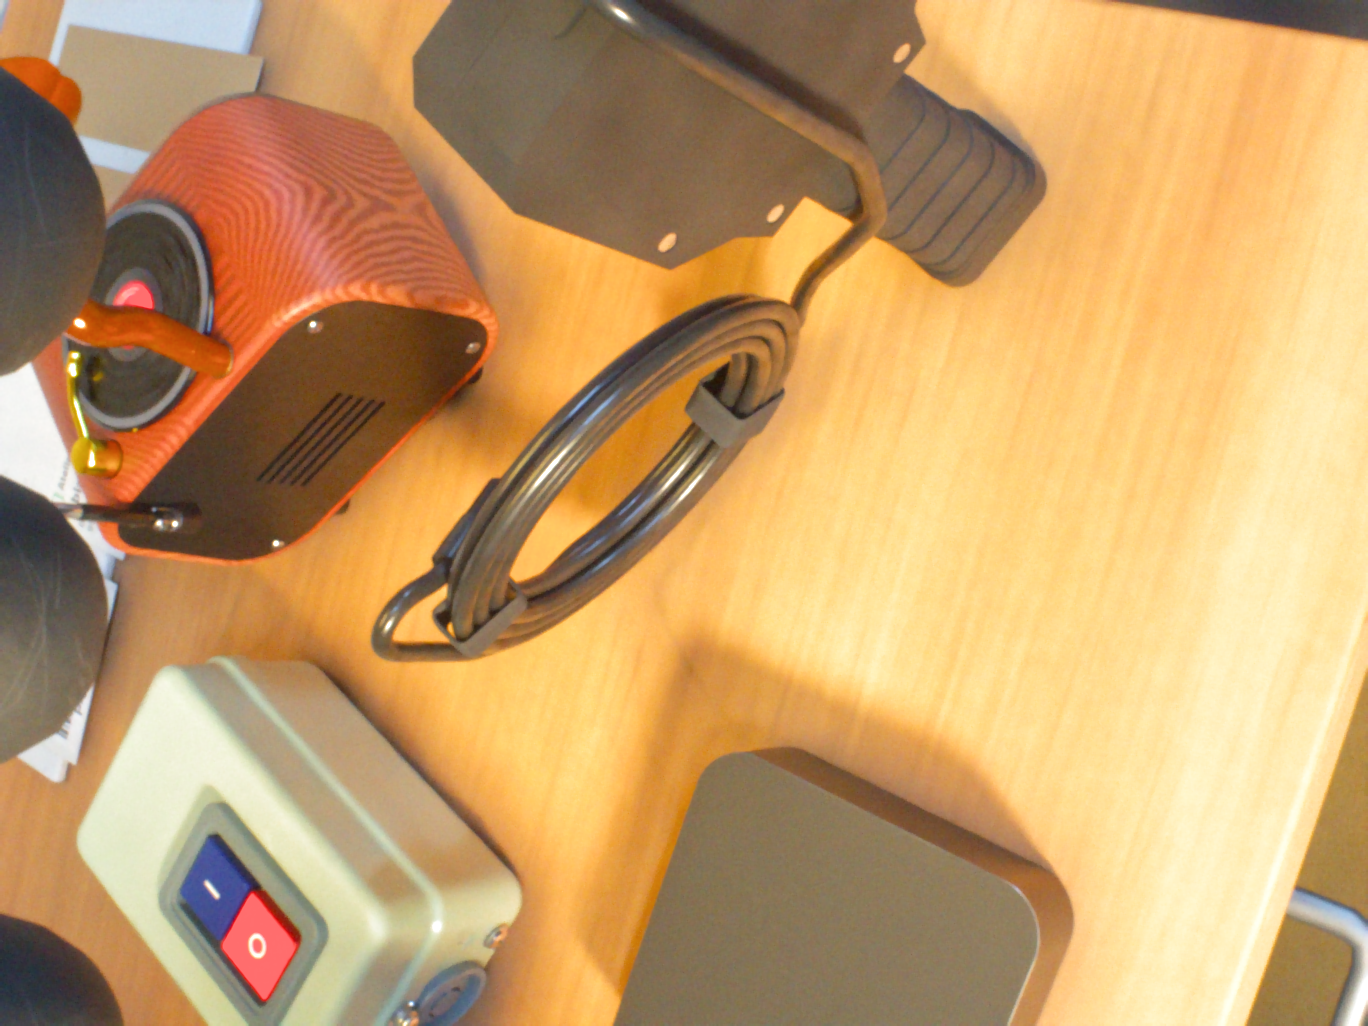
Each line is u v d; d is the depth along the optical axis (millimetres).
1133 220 417
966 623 433
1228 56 407
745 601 469
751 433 458
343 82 571
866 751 445
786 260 471
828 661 454
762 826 428
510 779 508
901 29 328
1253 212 401
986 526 432
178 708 489
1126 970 403
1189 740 399
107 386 469
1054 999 412
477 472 524
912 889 404
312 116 488
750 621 468
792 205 350
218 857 469
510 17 285
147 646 603
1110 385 417
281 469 503
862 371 455
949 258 420
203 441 466
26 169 100
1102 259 421
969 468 436
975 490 435
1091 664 414
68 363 471
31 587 117
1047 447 425
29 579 117
